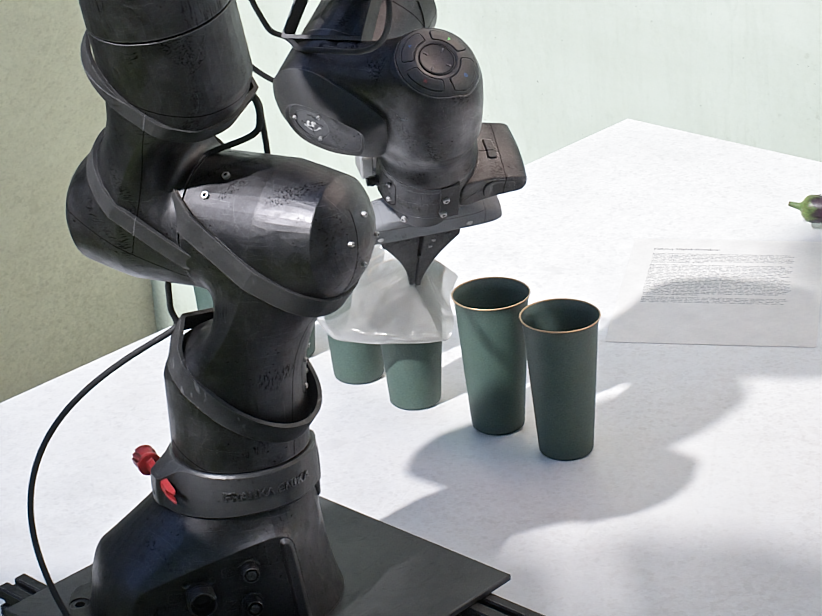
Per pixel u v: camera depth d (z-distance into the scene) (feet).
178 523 5.674
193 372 5.568
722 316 7.693
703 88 10.230
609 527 6.379
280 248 5.331
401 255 6.770
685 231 8.450
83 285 13.360
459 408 7.166
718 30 10.075
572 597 6.034
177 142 5.314
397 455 6.888
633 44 10.456
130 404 7.351
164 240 5.455
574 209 8.741
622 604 5.982
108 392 7.448
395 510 6.559
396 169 6.306
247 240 5.356
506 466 6.772
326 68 6.154
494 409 6.927
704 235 8.400
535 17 10.851
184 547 5.641
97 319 13.486
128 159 5.359
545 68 10.898
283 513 5.691
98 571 5.762
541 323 6.819
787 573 6.072
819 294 7.811
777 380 7.199
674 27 10.252
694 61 10.224
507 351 6.856
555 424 6.728
